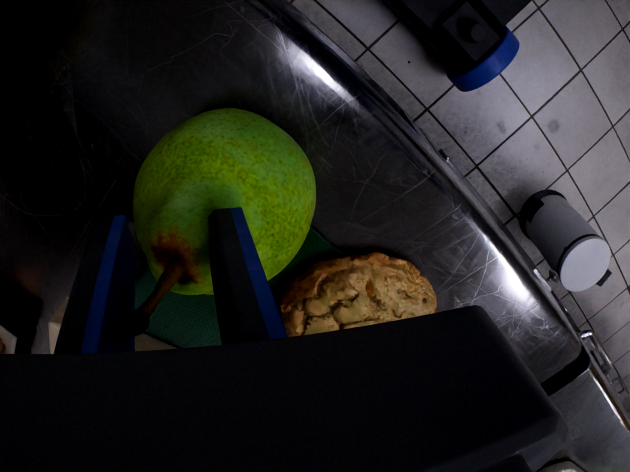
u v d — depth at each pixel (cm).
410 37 94.2
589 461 33.7
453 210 20.1
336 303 21.2
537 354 24.7
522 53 92.6
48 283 24.6
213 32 16.7
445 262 21.6
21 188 21.2
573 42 88.6
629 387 155.7
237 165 13.7
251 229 13.5
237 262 8.5
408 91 101.0
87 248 8.6
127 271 9.7
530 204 112.4
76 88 18.1
